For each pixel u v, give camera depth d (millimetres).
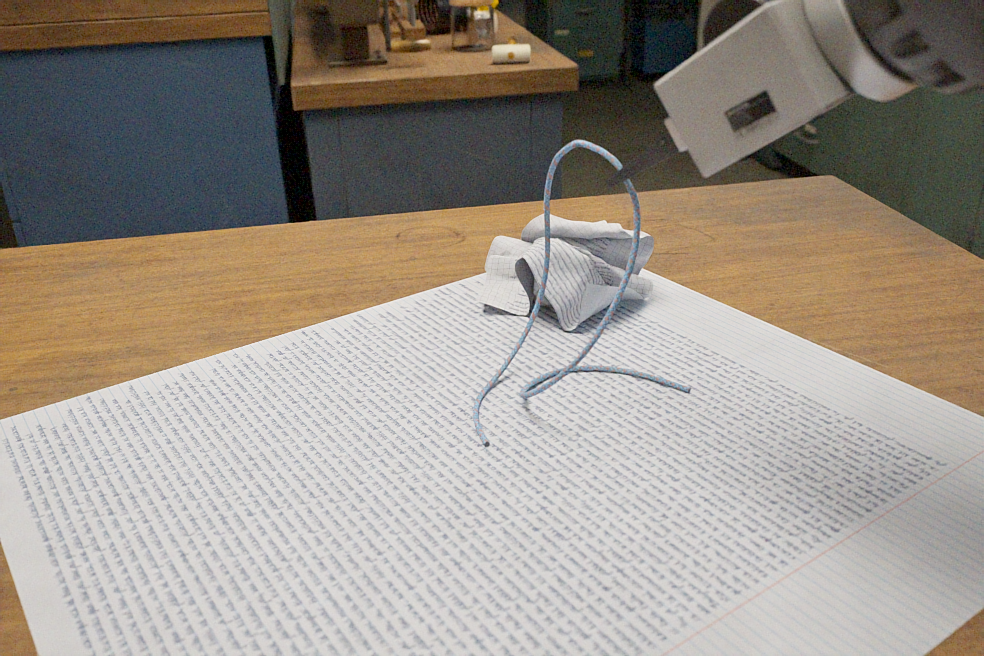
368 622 421
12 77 1732
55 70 1740
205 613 429
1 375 645
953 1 310
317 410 590
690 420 566
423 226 892
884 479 506
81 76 1753
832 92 362
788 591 431
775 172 3825
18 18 1679
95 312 735
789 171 3783
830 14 358
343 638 413
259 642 412
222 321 713
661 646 403
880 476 509
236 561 461
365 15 1835
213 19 1741
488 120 1945
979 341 647
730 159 394
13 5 1669
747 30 365
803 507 486
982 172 2561
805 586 433
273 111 1861
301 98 1835
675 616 419
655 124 4592
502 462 532
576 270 687
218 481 523
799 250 808
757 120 377
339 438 559
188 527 487
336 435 563
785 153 3662
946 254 790
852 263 779
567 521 482
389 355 654
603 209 920
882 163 3023
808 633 407
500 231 873
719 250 814
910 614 415
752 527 473
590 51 5179
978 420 556
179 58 1771
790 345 650
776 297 722
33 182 1823
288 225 906
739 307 708
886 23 335
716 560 451
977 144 2569
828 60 366
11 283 794
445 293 747
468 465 530
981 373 607
